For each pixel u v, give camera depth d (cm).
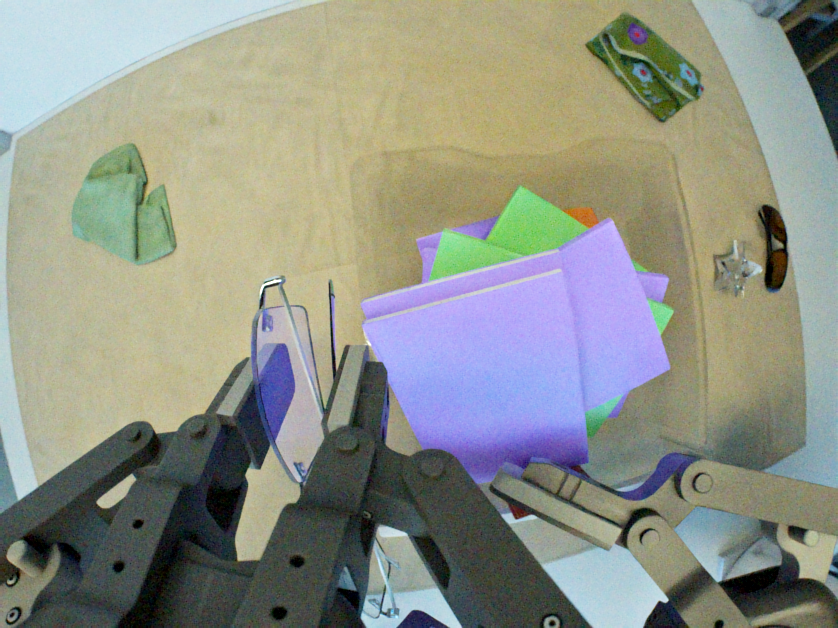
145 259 44.3
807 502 5.2
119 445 6.9
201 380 44.6
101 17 35.4
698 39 45.4
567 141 44.9
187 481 6.3
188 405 44.5
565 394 31.0
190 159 46.1
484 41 45.9
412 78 45.8
